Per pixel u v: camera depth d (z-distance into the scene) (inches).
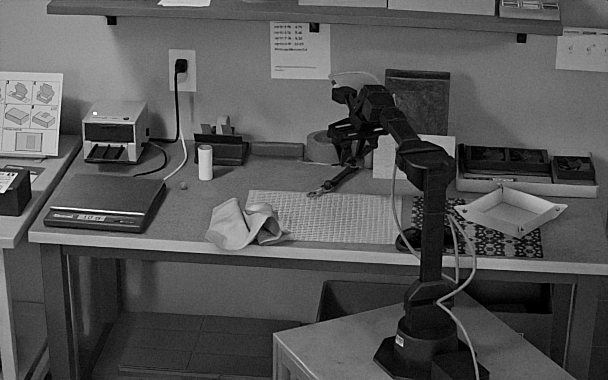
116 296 147.94
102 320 149.37
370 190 131.29
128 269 149.80
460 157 138.69
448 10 122.48
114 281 147.20
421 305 112.00
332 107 139.68
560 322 143.58
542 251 119.61
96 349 144.14
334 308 145.95
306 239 121.25
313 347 116.58
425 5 122.60
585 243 121.24
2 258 123.53
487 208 127.19
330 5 123.85
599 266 117.73
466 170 135.01
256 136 141.84
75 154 141.24
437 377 110.21
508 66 135.89
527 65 135.63
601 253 119.43
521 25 119.89
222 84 139.91
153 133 142.92
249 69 138.95
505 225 122.07
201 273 149.02
